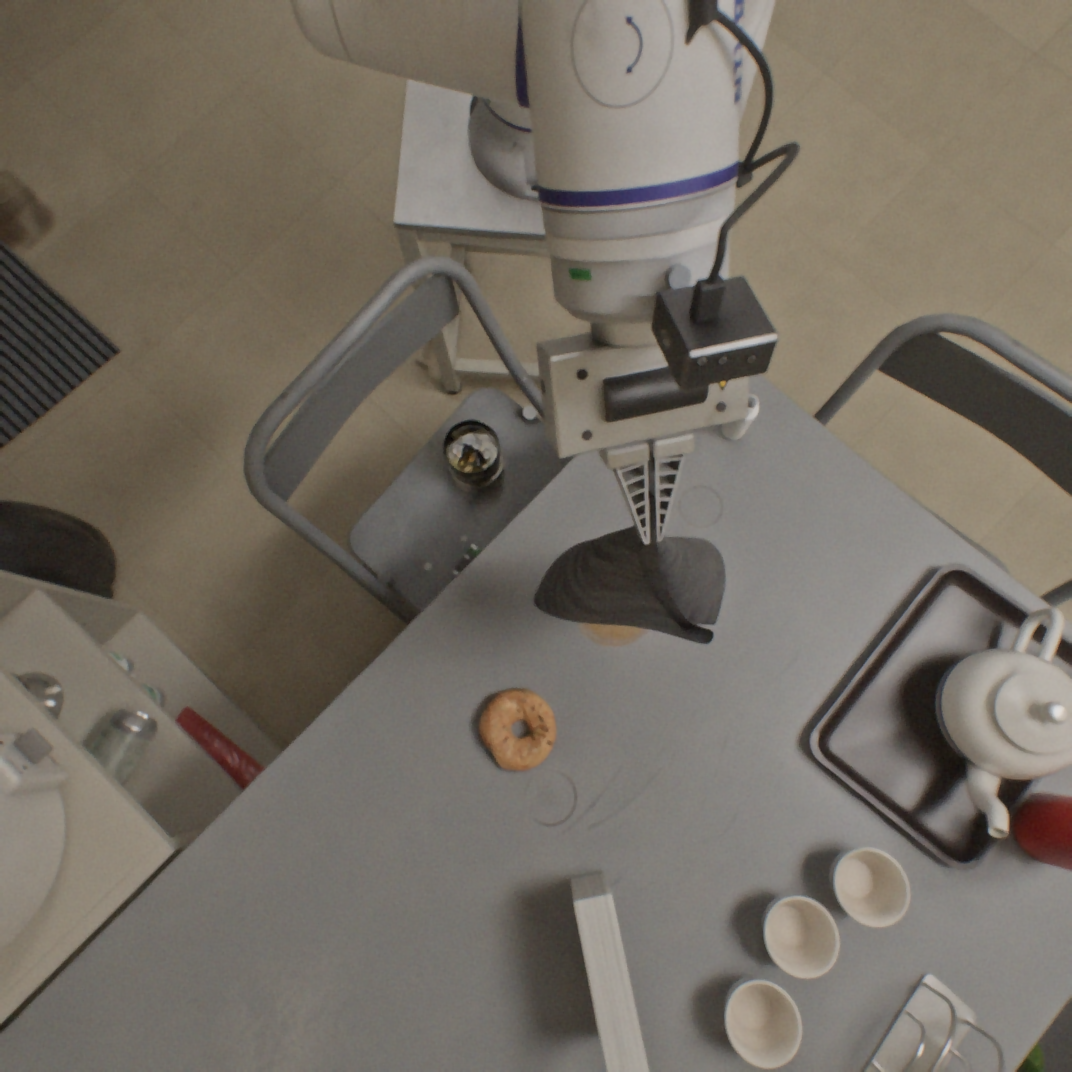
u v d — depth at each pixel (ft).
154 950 3.090
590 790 3.179
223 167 6.408
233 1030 3.039
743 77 3.250
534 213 4.037
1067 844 2.841
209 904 3.116
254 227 6.318
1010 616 3.279
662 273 1.370
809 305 6.179
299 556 5.836
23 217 6.325
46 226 6.309
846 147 6.413
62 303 6.175
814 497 3.397
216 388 6.077
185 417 6.036
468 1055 3.017
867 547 3.356
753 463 3.427
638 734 3.218
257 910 3.110
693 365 1.220
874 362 3.685
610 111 1.272
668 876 3.121
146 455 5.982
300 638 5.725
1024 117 6.435
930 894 3.112
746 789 3.179
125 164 6.408
